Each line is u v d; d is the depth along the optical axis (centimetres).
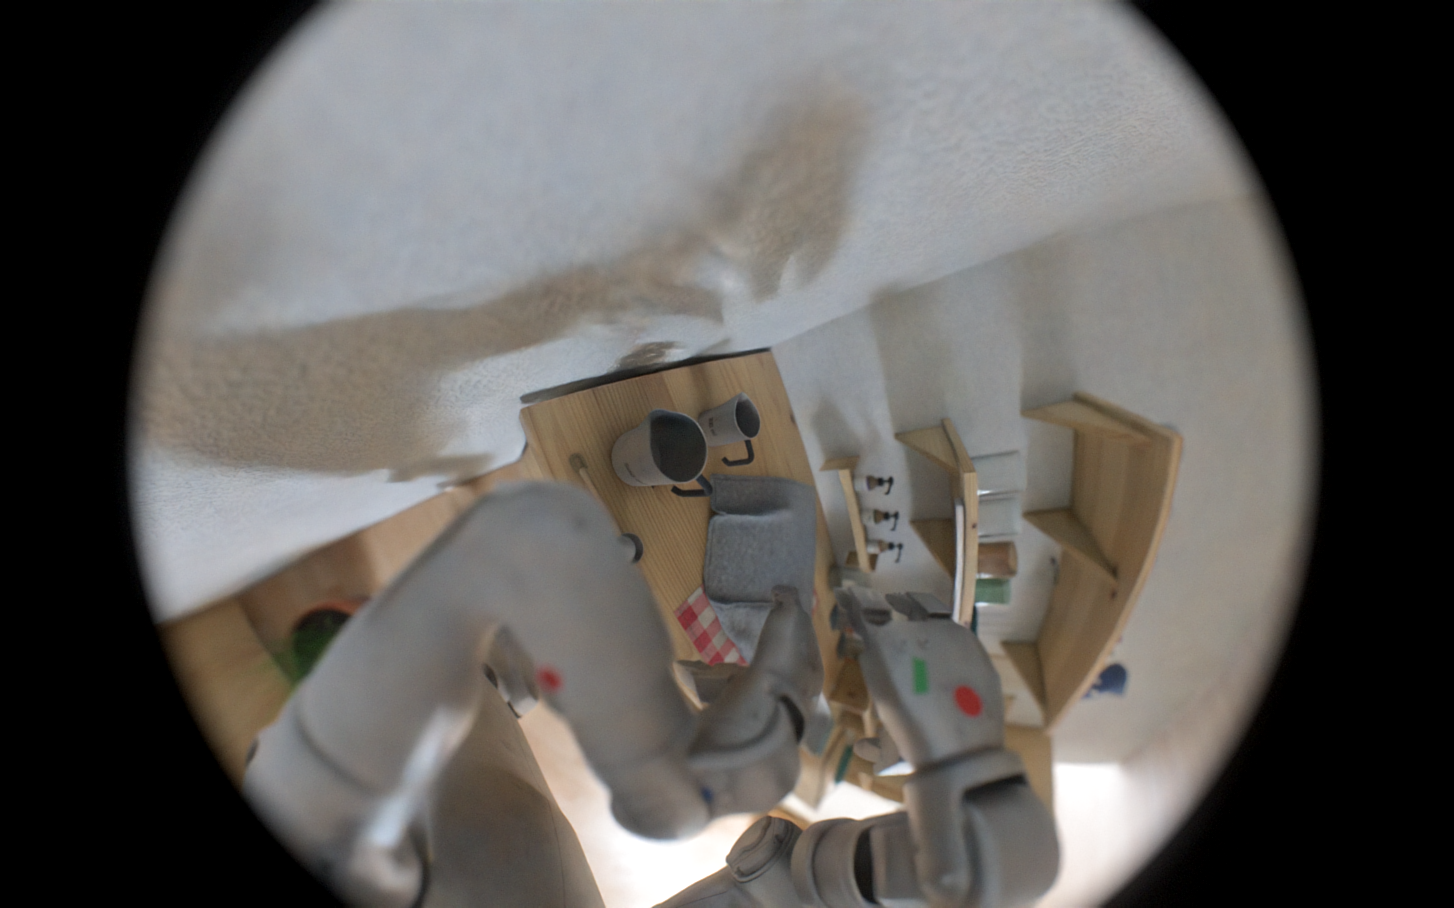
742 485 50.4
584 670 7.2
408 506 54.2
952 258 28.6
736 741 8.3
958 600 34.2
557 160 5.2
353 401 8.3
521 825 5.4
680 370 43.9
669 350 35.8
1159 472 10.7
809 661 15.4
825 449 72.0
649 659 8.7
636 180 7.4
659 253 13.0
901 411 55.4
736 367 56.3
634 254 12.1
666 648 9.7
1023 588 44.3
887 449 60.7
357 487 18.3
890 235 18.3
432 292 7.0
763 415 61.1
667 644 9.9
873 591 17.7
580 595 8.4
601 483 30.7
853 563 71.8
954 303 40.1
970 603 32.2
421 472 30.7
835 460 68.8
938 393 48.7
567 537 9.2
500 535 7.9
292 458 6.4
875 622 15.1
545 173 5.4
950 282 39.0
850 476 60.9
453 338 10.5
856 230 16.4
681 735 7.8
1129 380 20.5
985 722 6.0
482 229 6.0
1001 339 36.6
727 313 29.0
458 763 6.3
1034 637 42.8
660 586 33.8
